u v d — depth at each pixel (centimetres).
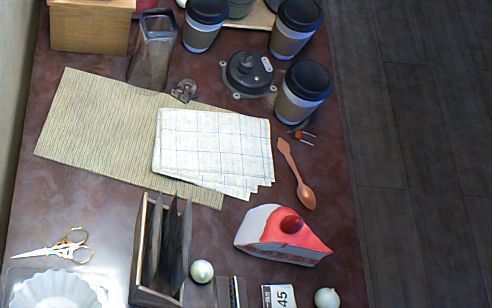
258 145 91.8
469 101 193.2
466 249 168.0
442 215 173.4
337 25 210.3
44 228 86.4
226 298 78.8
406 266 165.9
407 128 188.5
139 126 94.3
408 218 173.2
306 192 88.2
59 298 77.3
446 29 208.6
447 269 165.2
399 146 185.3
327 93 85.7
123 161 91.2
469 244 168.7
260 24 104.1
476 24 209.5
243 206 87.5
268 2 104.2
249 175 89.2
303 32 92.3
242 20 104.6
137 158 91.4
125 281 82.2
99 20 94.5
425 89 195.9
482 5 213.9
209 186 88.3
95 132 93.9
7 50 82.4
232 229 85.7
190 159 90.2
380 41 206.4
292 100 88.0
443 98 194.0
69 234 85.8
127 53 102.2
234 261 83.3
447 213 173.7
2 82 80.4
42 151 92.4
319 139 92.9
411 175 180.2
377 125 189.3
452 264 165.9
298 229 77.1
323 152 91.8
